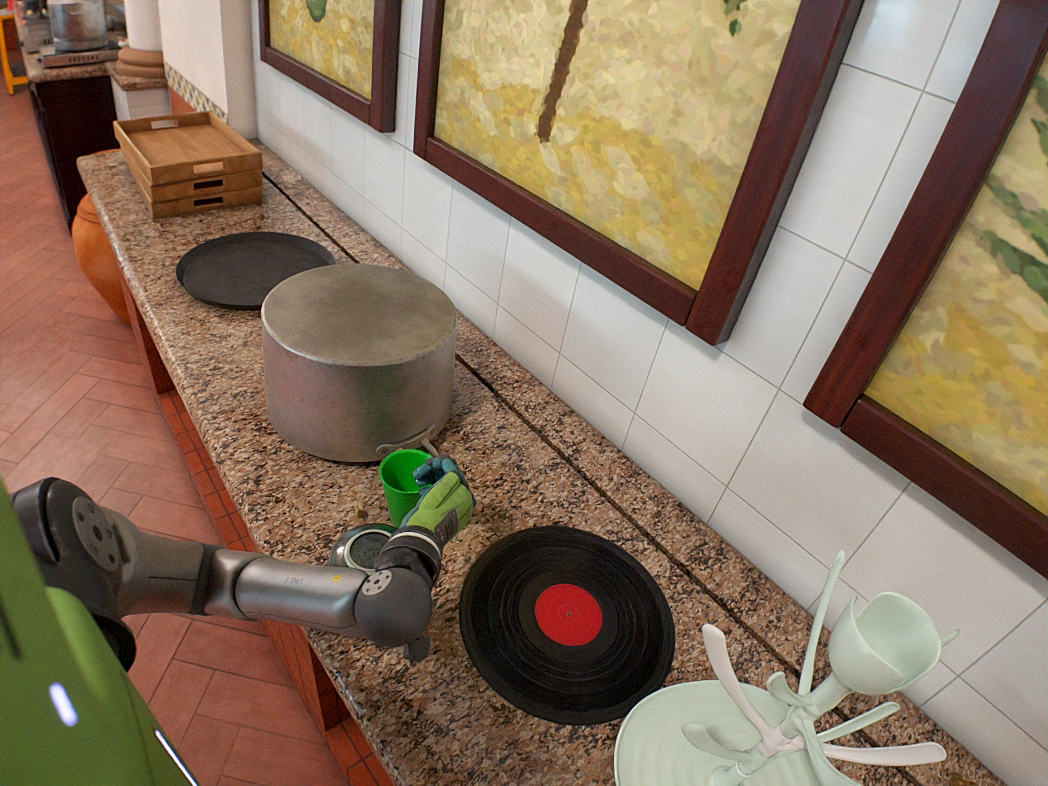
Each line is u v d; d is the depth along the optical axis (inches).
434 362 36.12
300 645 46.32
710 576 35.57
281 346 33.56
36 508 14.78
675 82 30.30
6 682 5.15
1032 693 25.10
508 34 38.41
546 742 26.69
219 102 80.90
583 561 35.01
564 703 28.23
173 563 22.77
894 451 26.46
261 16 67.10
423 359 35.09
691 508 39.67
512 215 42.56
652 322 37.54
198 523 73.35
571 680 29.22
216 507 70.22
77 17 103.15
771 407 32.73
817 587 33.64
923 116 22.80
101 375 91.06
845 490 30.63
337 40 56.06
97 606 14.42
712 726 28.00
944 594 27.73
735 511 36.84
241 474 36.14
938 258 22.84
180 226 59.62
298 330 34.59
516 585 33.07
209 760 52.63
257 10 71.48
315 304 37.01
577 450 42.49
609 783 25.58
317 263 57.31
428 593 22.29
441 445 40.80
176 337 45.49
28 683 5.45
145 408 87.18
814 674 31.21
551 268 43.38
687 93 29.98
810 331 29.69
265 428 39.49
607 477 40.84
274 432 39.34
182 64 91.69
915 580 28.79
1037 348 21.33
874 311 25.43
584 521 37.48
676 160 31.74
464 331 52.25
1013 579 24.90
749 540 36.63
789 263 29.49
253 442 38.35
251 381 42.91
